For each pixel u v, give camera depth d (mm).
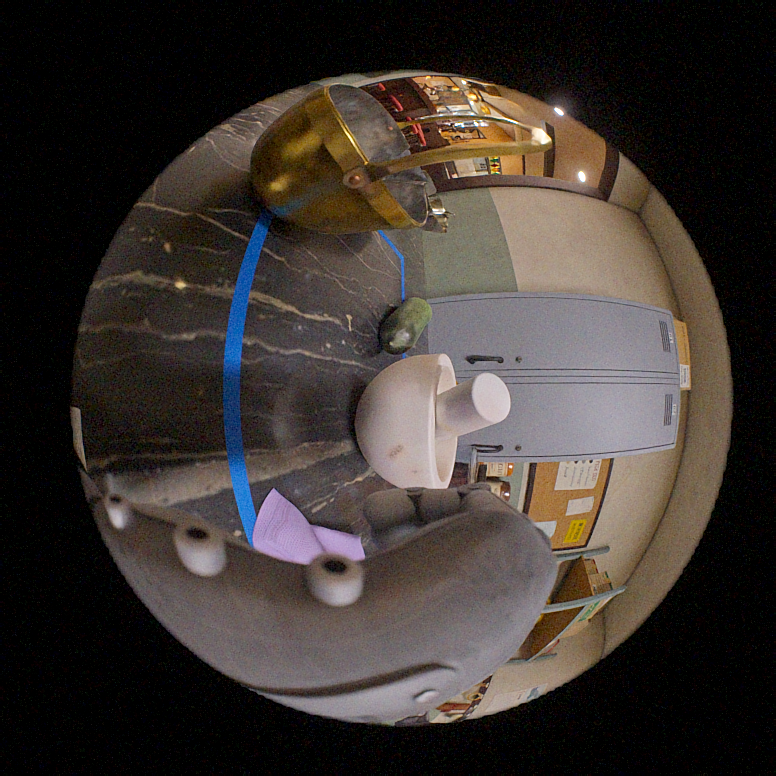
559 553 872
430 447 170
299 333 167
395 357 349
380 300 301
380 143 112
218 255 86
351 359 239
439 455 283
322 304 191
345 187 72
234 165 56
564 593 736
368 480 266
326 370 201
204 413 93
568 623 458
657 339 383
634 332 436
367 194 77
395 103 552
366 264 261
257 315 127
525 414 627
